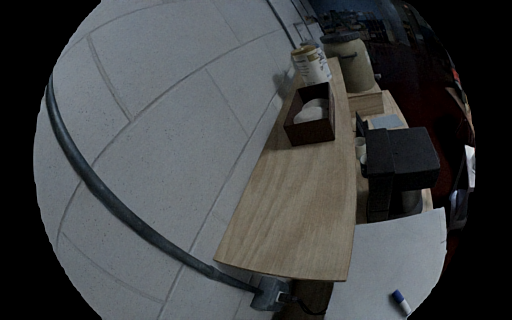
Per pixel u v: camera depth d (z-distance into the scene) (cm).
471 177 33.2
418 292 14.7
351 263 34.5
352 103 109.4
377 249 33.1
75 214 12.4
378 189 45.1
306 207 30.3
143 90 23.3
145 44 22.6
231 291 32.9
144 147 23.4
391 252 30.0
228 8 44.3
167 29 26.2
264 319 40.6
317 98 51.2
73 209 12.3
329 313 26.8
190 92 31.6
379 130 51.4
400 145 43.5
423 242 25.0
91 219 14.6
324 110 41.9
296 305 51.1
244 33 50.4
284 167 40.5
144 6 20.0
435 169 30.4
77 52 10.7
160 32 24.9
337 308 27.0
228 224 36.0
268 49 63.9
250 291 34.8
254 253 28.0
